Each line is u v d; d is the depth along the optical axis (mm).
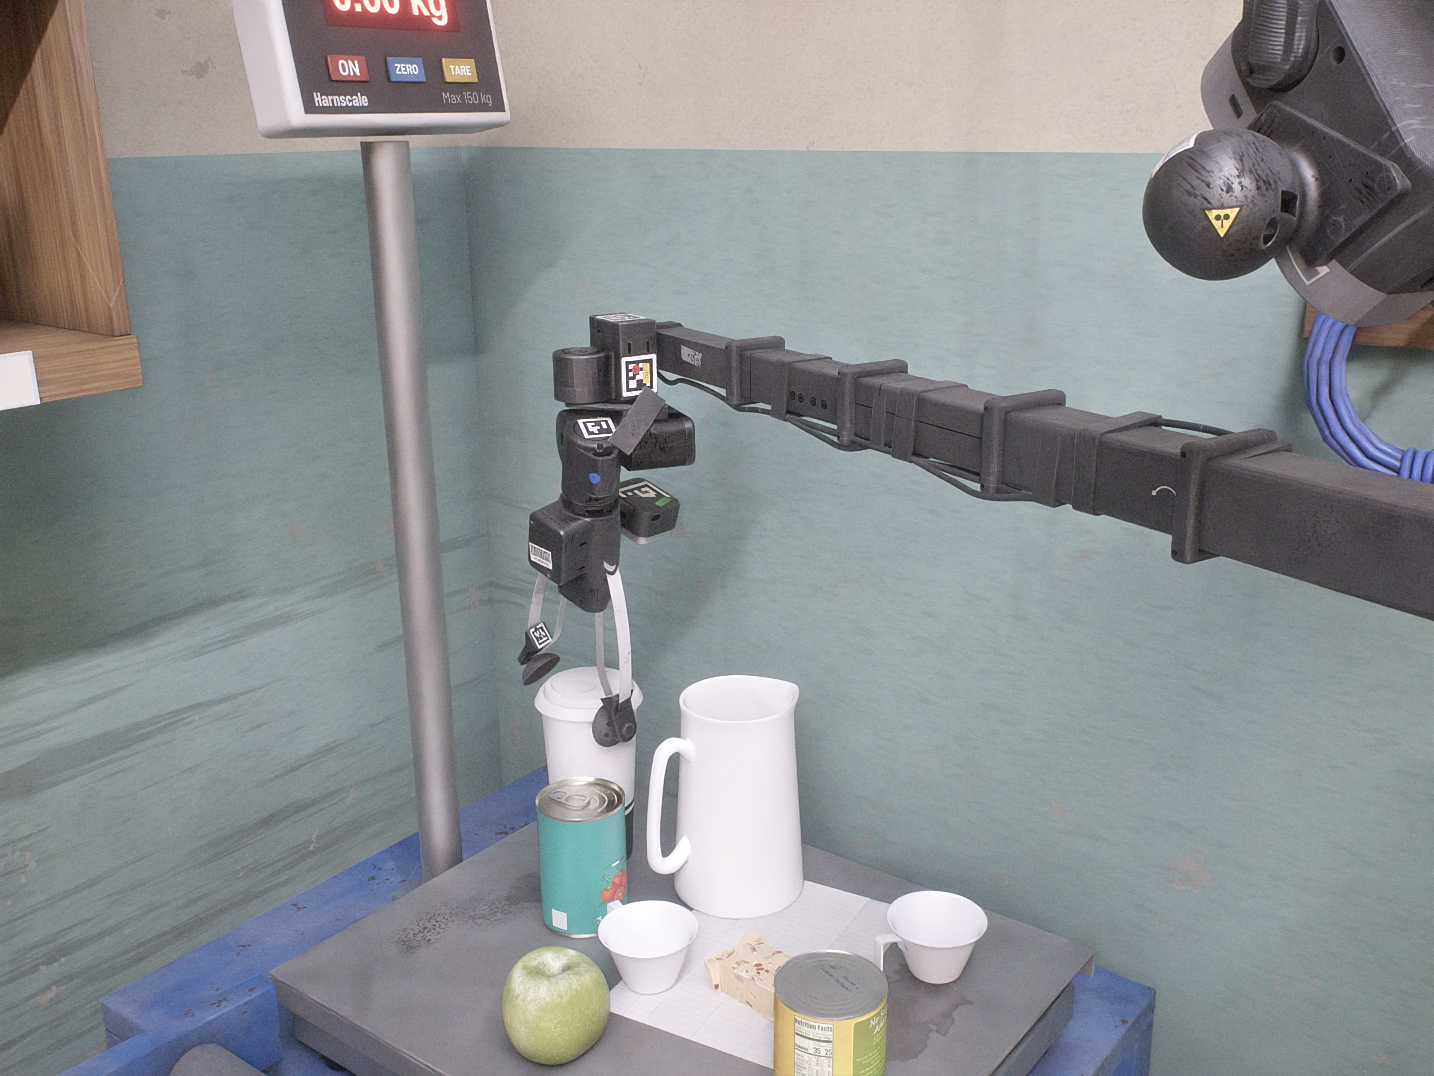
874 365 890
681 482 1443
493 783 1733
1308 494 613
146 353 1267
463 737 1677
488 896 1218
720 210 1329
